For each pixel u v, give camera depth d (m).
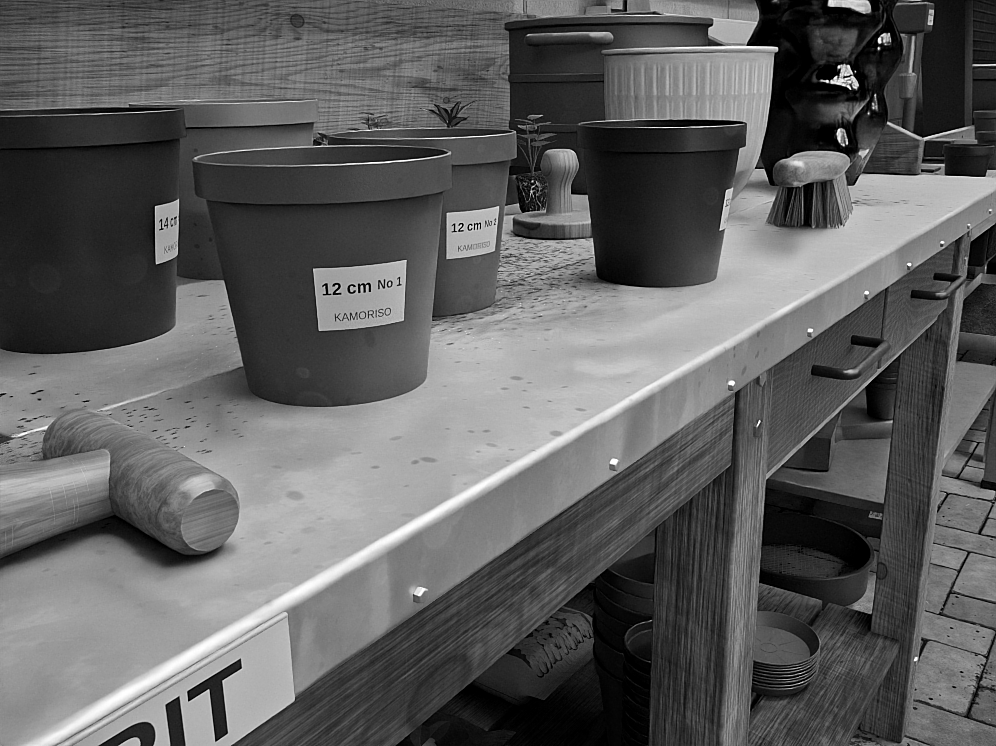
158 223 0.558
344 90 1.267
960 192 1.196
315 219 0.416
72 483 0.314
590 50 1.175
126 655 0.258
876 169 1.421
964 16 3.231
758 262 0.777
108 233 0.533
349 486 0.363
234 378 0.496
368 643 0.320
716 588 0.747
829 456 1.787
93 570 0.303
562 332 0.575
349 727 0.390
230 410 0.448
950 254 1.305
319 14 1.212
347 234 0.421
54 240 0.521
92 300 0.540
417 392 0.470
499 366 0.510
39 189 0.510
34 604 0.284
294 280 0.427
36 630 0.271
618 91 0.990
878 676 1.420
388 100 1.338
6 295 0.535
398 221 0.431
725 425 0.691
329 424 0.428
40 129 0.496
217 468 0.382
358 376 0.448
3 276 0.530
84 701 0.239
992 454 2.460
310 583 0.295
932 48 3.361
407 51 1.355
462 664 0.453
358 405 0.452
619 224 0.685
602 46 1.171
